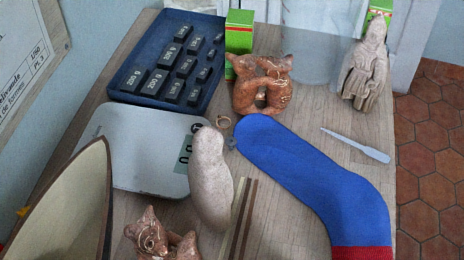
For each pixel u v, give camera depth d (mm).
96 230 423
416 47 1625
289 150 541
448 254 1311
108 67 646
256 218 478
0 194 424
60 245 399
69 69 542
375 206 484
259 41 693
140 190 479
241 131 560
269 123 569
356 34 1669
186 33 681
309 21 1685
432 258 1304
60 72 521
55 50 484
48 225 383
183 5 2002
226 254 448
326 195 496
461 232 1366
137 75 609
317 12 1646
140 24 722
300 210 486
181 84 600
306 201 490
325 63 661
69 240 408
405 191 1489
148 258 383
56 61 491
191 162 403
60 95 531
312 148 544
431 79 1907
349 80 561
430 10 1480
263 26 722
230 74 613
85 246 410
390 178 517
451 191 1485
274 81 534
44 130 505
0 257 321
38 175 504
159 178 490
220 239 460
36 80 452
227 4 1770
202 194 407
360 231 464
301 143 549
